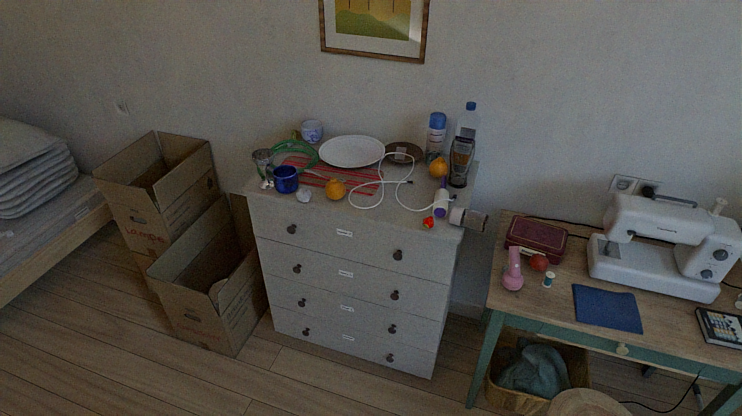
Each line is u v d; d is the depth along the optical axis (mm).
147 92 2052
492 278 1452
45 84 2266
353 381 1940
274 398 1873
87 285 2370
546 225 1567
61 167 2266
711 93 1277
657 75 1299
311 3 1528
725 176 1404
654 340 1259
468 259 2005
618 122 1420
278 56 1700
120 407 1828
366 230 1430
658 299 1382
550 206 1695
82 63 2081
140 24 1828
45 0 1922
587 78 1372
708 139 1356
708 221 1257
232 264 2440
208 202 2179
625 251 1443
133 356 2025
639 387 1918
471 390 1746
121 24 1861
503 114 1537
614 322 1300
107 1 1813
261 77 1786
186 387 1907
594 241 1485
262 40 1681
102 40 1951
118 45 1938
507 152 1620
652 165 1466
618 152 1479
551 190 1652
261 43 1690
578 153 1529
